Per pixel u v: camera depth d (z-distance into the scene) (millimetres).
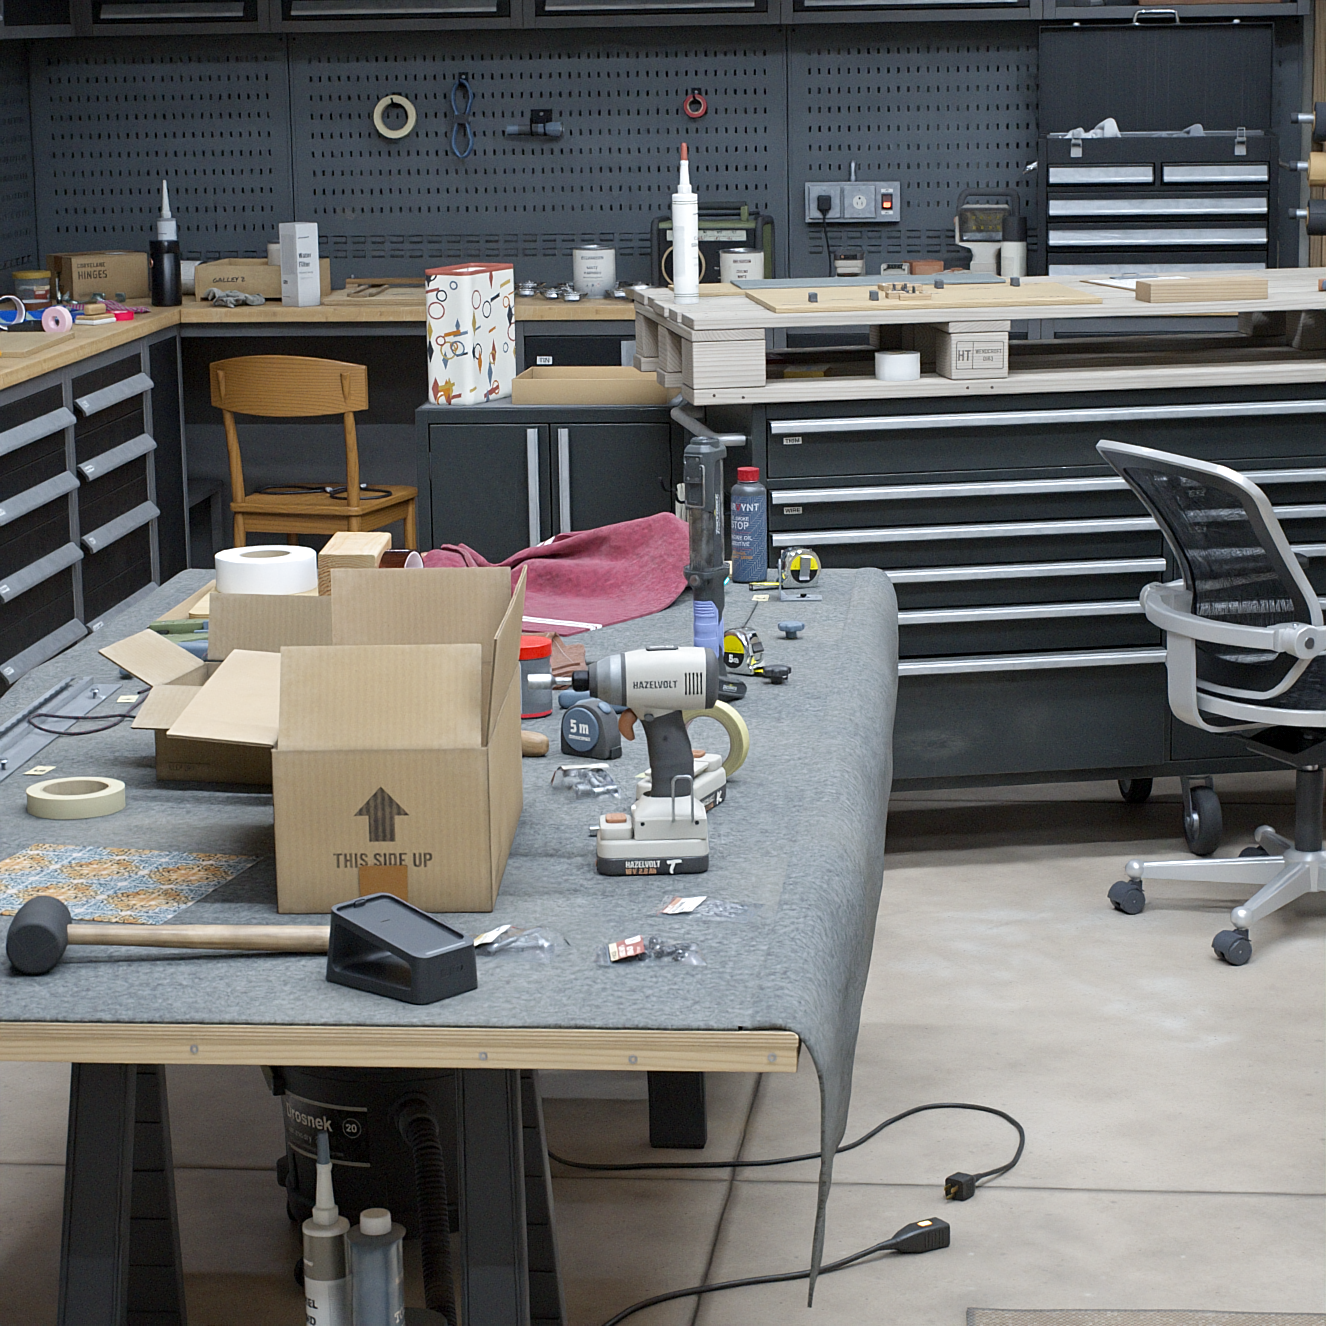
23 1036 3036
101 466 7780
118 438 8001
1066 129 8498
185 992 3100
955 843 6786
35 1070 5435
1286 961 5919
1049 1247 4587
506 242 8909
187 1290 4488
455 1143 4476
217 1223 4735
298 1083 4479
